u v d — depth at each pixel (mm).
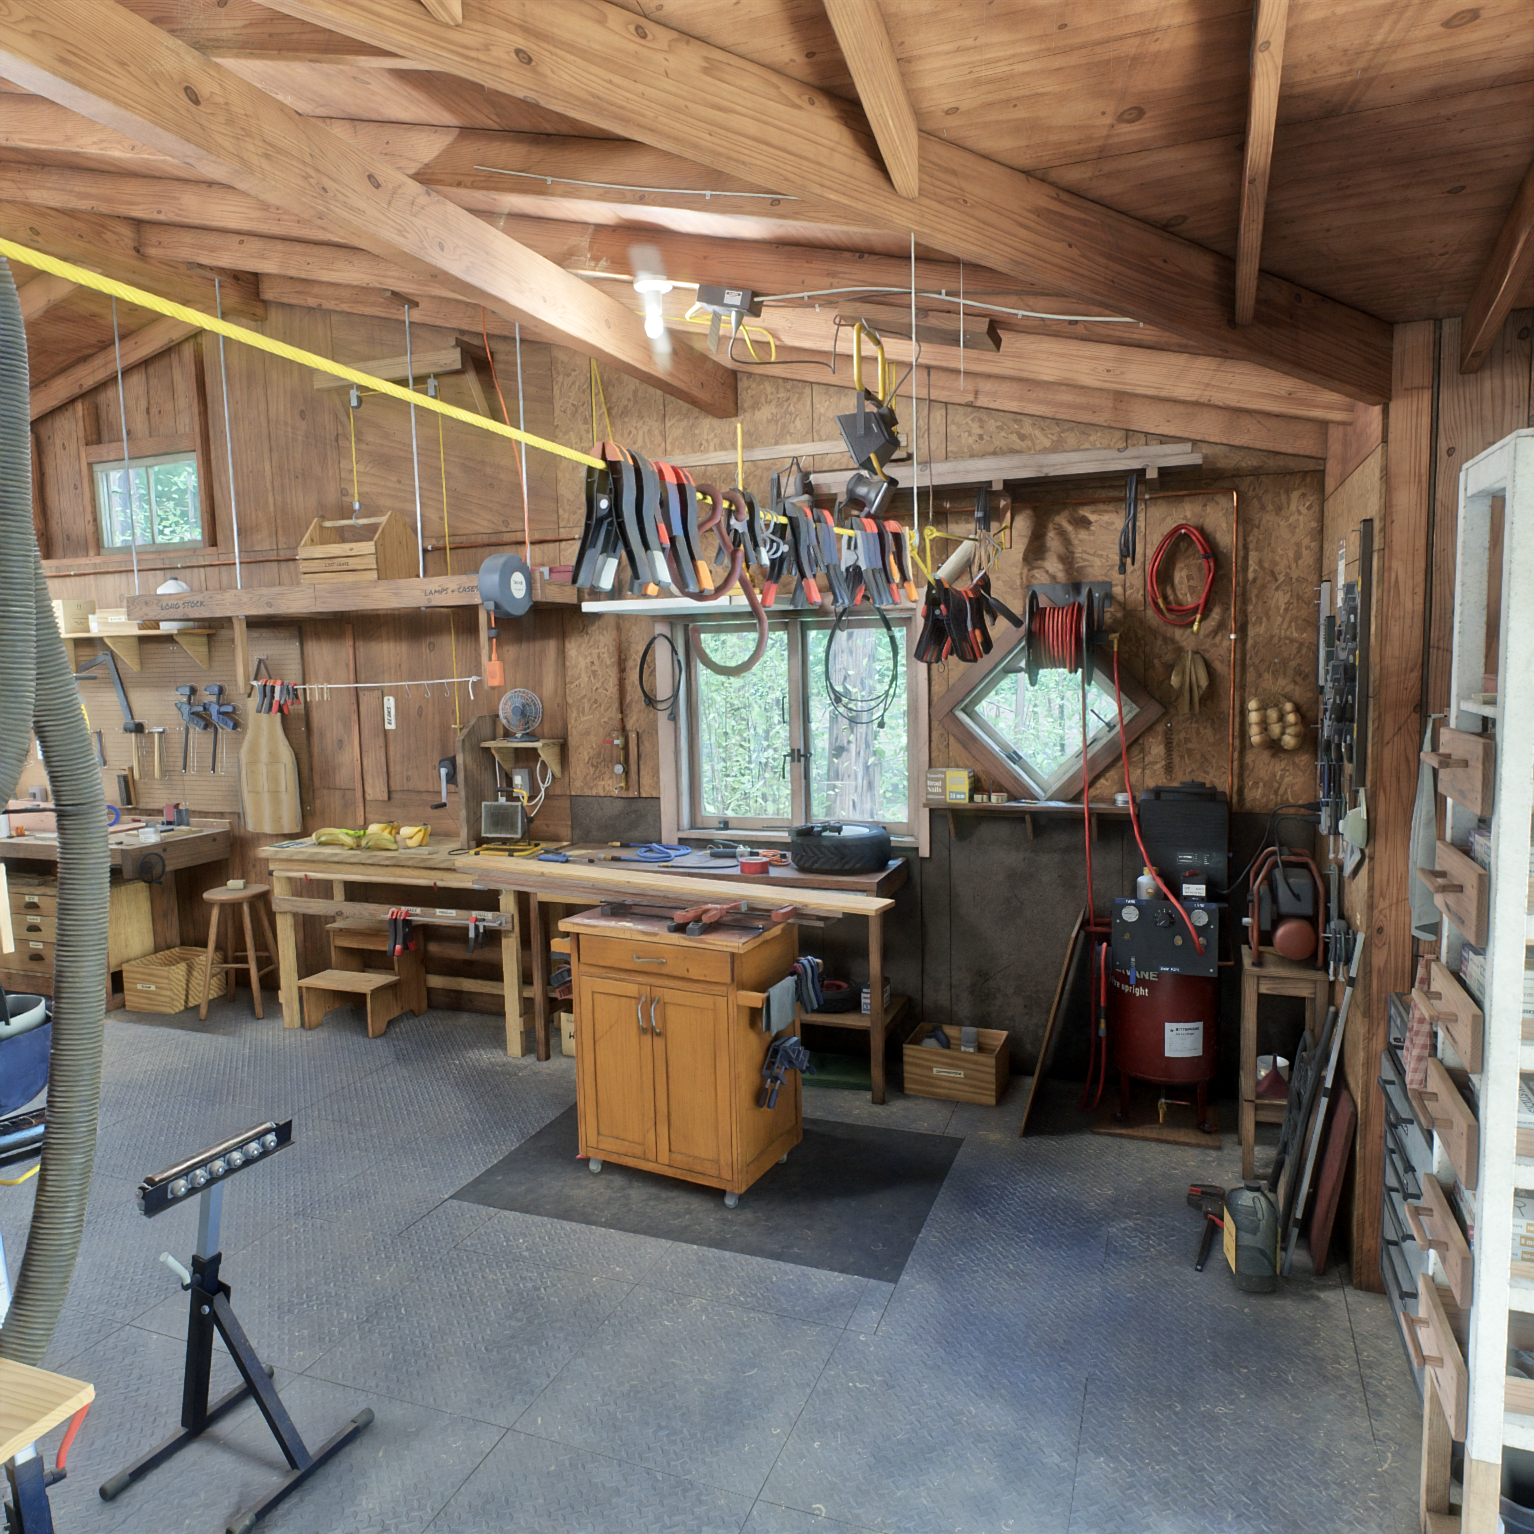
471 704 5222
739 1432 2447
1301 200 2245
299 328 5357
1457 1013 1824
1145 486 4044
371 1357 2745
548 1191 3578
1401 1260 2558
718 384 4387
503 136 2595
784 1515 2208
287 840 5729
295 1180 3699
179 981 5551
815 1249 3189
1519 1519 1883
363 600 4648
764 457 4094
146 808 6043
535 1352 2748
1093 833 4174
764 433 4553
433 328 5081
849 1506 2227
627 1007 3515
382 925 5336
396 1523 2214
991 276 2858
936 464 4004
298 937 5771
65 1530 2218
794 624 4640
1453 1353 1846
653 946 3408
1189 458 3697
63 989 1615
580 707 5008
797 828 4205
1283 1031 4067
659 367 3900
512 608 4223
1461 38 1820
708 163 1981
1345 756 3228
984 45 1898
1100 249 2297
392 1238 3310
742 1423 2476
